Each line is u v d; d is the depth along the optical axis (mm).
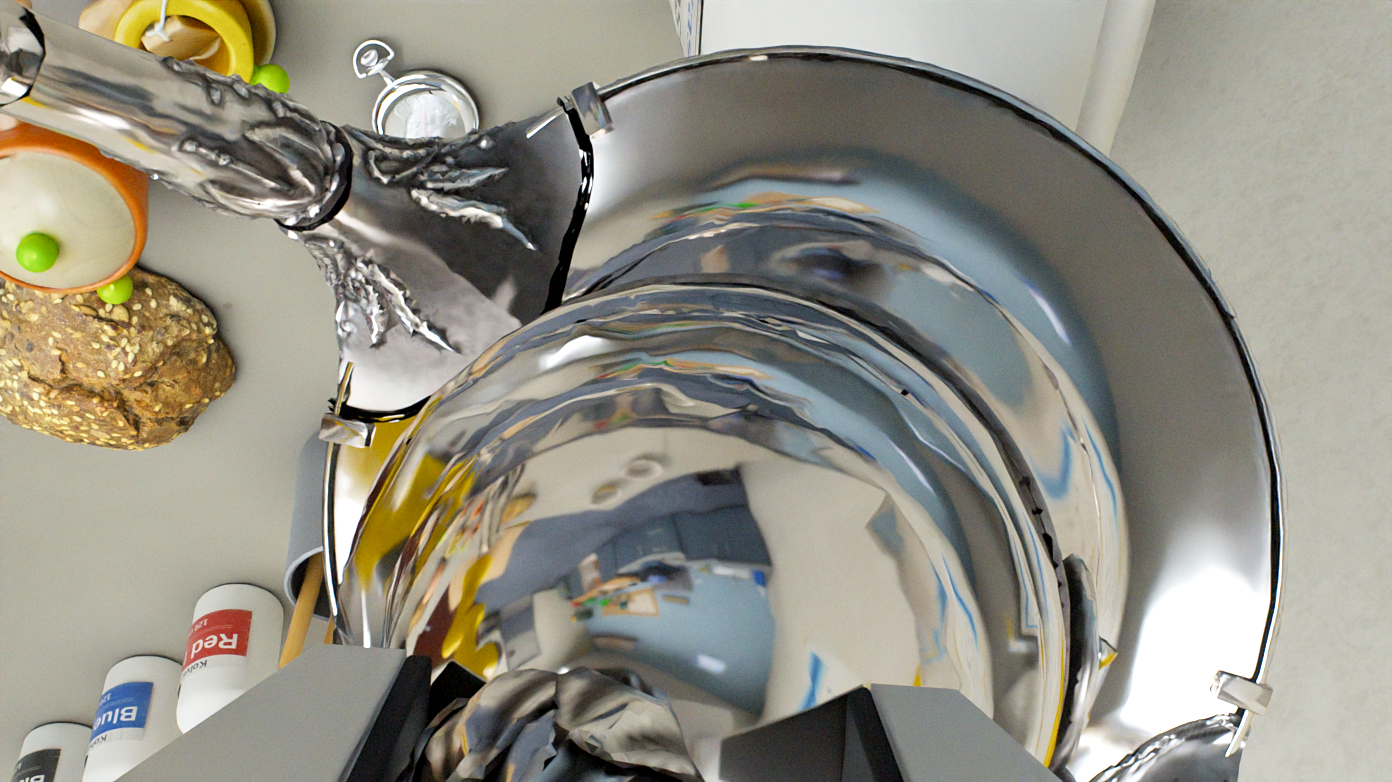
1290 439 431
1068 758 155
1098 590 224
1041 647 131
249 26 581
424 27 609
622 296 143
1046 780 94
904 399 132
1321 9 501
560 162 240
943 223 229
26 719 873
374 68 608
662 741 89
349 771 89
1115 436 225
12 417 679
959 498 131
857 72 232
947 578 129
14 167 548
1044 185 228
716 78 236
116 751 795
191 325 675
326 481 248
